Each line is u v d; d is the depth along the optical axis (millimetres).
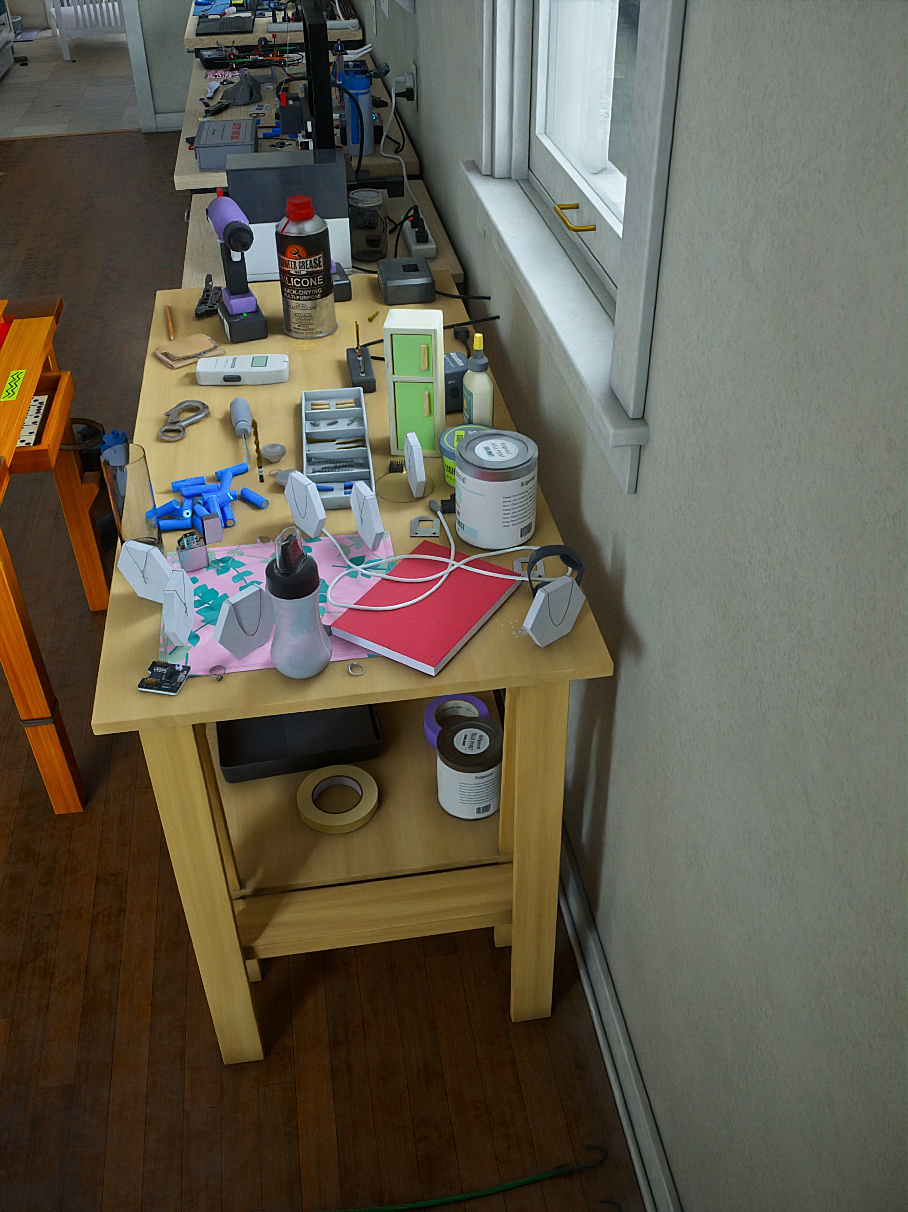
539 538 1471
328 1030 1721
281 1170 1544
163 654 1286
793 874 947
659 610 1256
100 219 4801
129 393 3458
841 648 815
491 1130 1590
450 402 1733
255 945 1557
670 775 1279
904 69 644
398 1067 1670
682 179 1033
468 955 1829
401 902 1613
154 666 1261
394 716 1902
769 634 948
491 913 1599
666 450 1170
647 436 1226
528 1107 1618
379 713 1908
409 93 2862
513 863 1534
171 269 4303
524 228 1737
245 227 1820
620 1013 1637
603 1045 1677
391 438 1627
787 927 972
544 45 1772
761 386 908
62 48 7496
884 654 752
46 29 8565
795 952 959
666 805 1307
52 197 5069
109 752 2209
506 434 1442
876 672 766
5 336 2078
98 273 4284
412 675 1255
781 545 904
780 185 830
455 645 1273
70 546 2788
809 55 759
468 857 1658
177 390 1824
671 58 995
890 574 732
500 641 1302
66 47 7502
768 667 958
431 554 1416
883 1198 827
